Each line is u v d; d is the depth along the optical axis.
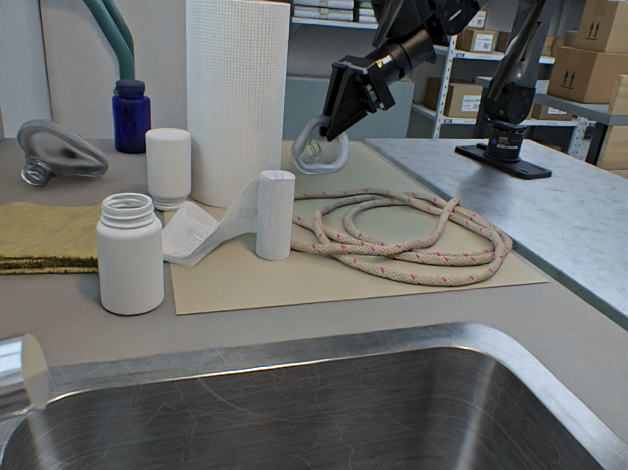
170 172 0.576
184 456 0.370
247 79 0.567
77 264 0.465
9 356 0.090
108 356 0.366
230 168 0.604
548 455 0.351
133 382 0.340
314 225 0.564
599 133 1.594
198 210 0.612
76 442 0.339
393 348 0.397
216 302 0.437
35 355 0.097
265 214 0.497
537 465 0.360
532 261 0.653
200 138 0.601
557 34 3.739
